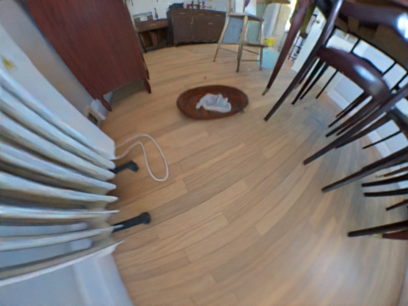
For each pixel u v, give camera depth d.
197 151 0.420
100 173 0.222
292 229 0.258
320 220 0.254
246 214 0.300
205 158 0.405
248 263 0.217
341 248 0.166
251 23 1.873
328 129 0.528
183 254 0.237
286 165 0.387
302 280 0.149
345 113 0.387
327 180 0.338
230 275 0.200
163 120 0.511
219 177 0.367
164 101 0.600
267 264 0.207
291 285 0.149
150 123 0.502
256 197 0.328
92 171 0.193
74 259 0.053
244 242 0.254
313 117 0.581
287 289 0.144
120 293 0.124
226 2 1.391
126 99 0.648
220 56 1.259
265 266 0.205
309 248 0.208
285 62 1.657
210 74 0.825
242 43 0.659
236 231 0.274
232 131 0.474
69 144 0.139
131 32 0.291
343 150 0.431
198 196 0.333
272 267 0.199
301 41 1.471
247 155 0.412
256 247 0.242
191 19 1.407
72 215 0.097
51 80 0.159
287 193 0.328
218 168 0.384
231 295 0.162
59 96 0.104
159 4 1.075
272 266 0.201
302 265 0.181
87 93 0.409
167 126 0.489
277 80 0.877
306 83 0.443
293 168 0.379
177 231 0.274
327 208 0.273
